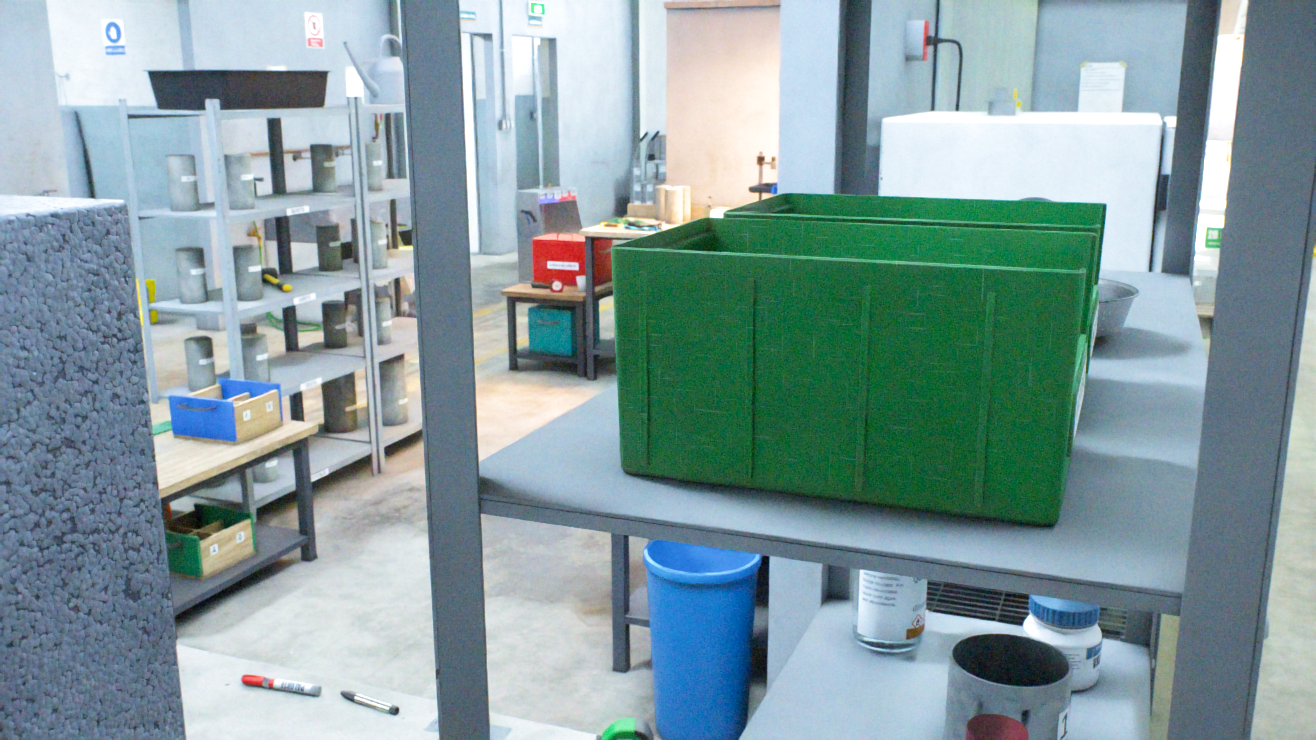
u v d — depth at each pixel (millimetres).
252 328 4673
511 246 11822
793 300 585
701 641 2915
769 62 6655
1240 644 489
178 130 7861
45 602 552
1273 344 459
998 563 526
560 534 4457
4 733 537
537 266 7067
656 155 14699
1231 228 456
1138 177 2294
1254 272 456
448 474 618
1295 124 440
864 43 1384
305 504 4157
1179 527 568
